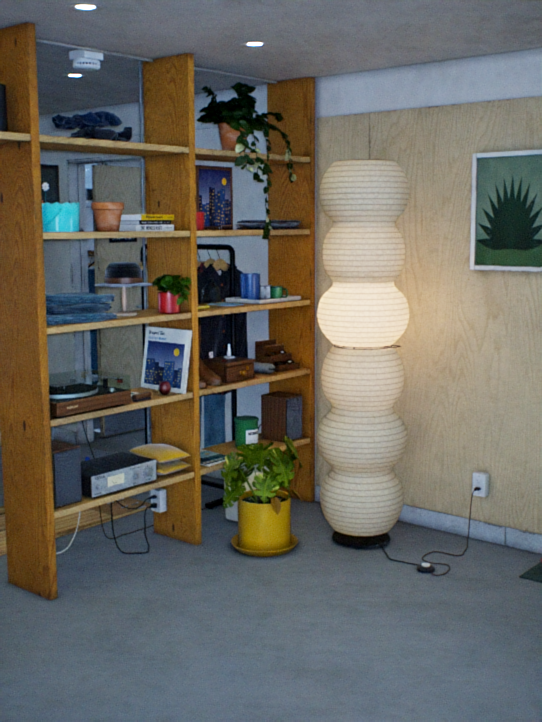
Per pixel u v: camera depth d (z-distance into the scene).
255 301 5.000
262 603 3.989
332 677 3.331
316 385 5.377
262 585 4.189
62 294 4.089
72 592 4.120
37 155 3.779
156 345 4.694
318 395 5.375
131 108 6.142
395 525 5.012
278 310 5.435
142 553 4.602
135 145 4.179
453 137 4.631
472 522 4.795
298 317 5.343
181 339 4.581
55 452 4.030
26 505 4.066
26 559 4.114
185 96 4.413
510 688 3.241
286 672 3.370
